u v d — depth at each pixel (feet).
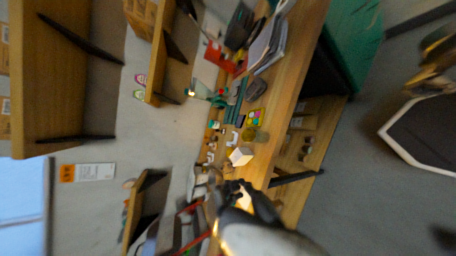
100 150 1.885
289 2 1.105
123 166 2.108
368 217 2.015
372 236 1.942
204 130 2.782
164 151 2.420
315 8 0.905
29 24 0.964
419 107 1.384
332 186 2.529
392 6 1.707
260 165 1.146
